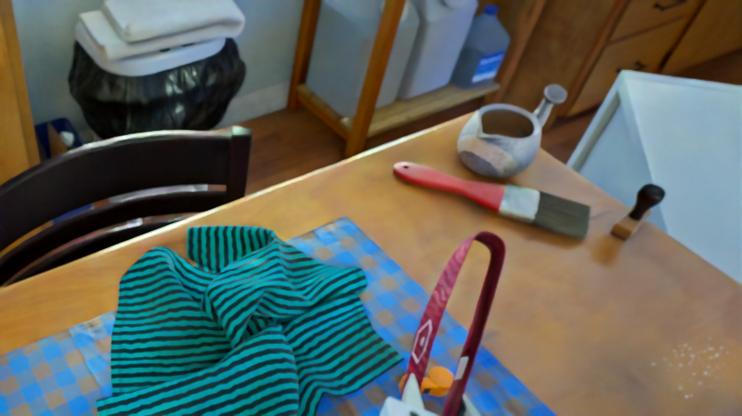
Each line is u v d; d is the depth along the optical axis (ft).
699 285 2.330
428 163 2.810
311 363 2.110
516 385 2.072
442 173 2.691
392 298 2.317
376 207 2.634
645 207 2.415
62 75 6.445
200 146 2.754
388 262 2.431
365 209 2.628
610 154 4.141
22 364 2.165
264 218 2.606
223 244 2.446
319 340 2.194
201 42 5.529
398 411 1.286
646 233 2.506
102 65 5.507
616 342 2.176
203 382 2.028
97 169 2.720
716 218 3.223
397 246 2.489
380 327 2.234
